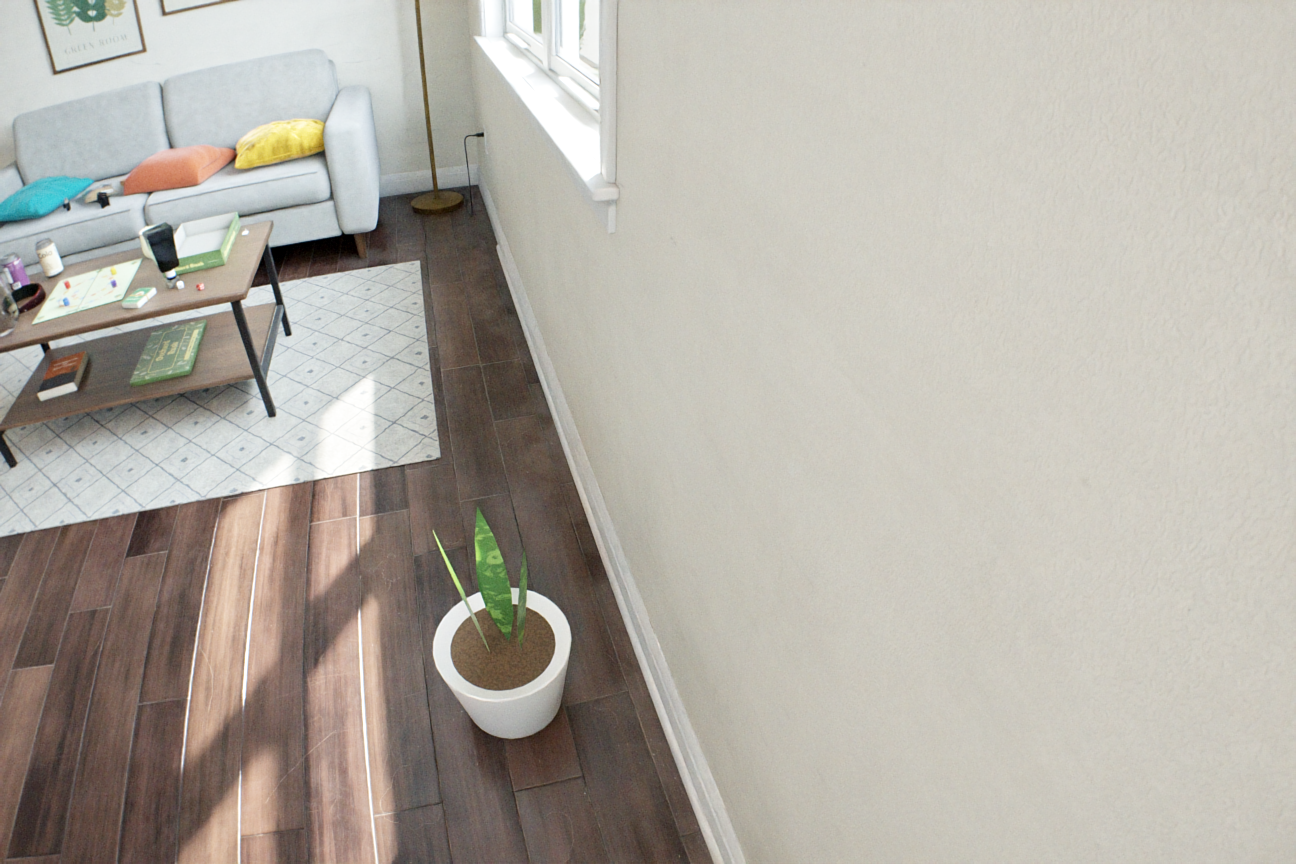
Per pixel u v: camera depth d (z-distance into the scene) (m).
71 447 1.837
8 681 1.205
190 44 2.670
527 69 1.805
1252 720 0.225
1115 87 0.245
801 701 0.690
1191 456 0.248
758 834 0.895
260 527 1.629
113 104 2.480
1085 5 0.246
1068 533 0.324
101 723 1.168
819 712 0.651
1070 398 0.311
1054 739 0.345
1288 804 0.207
